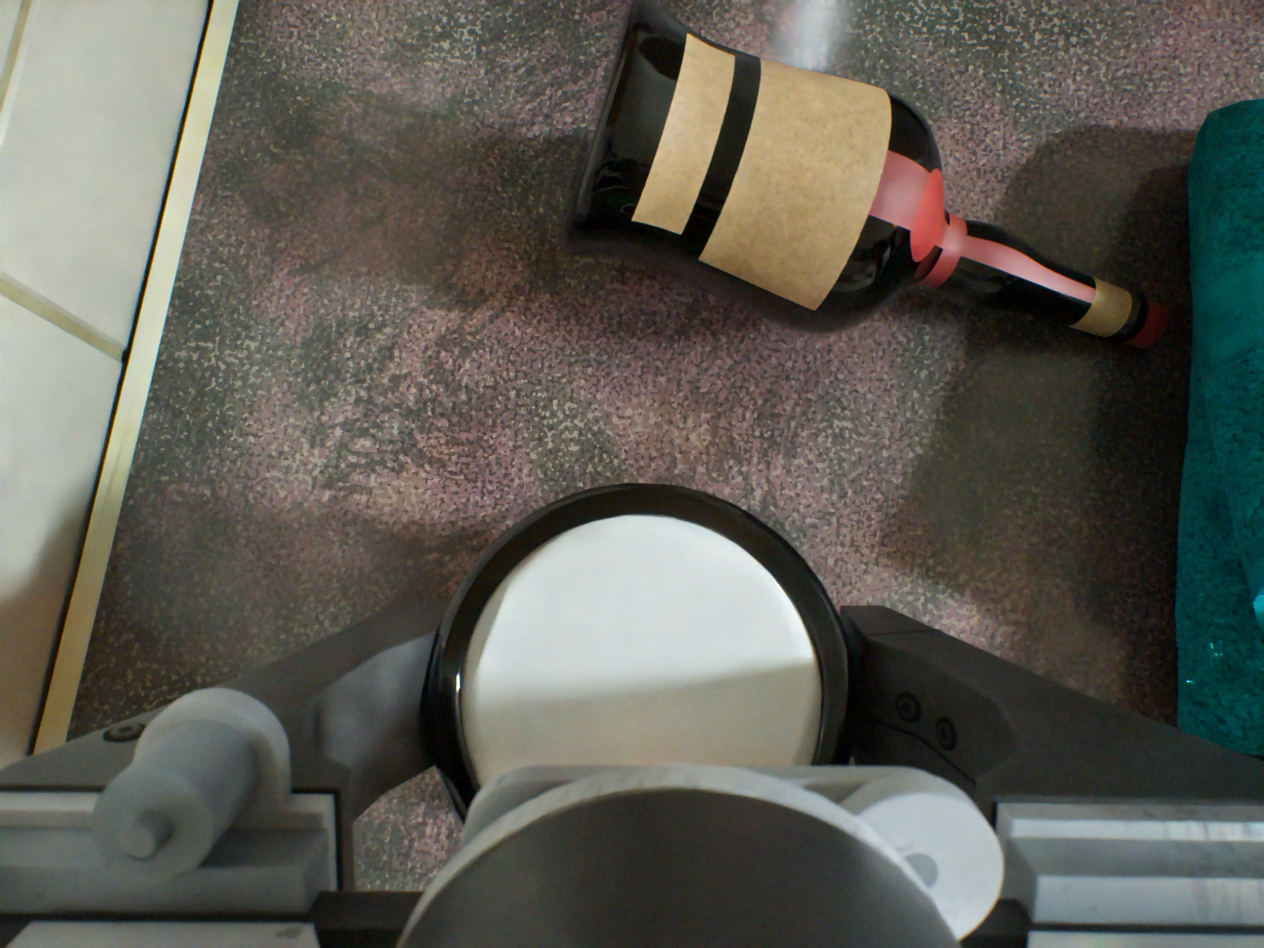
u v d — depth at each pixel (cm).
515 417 27.2
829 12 29.4
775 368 27.2
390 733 16.2
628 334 27.6
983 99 28.7
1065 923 10.2
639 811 7.8
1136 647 25.4
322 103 29.4
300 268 28.3
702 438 26.9
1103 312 25.5
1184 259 27.5
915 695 16.1
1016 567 25.9
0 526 23.4
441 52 29.6
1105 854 10.6
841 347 27.3
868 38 29.2
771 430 26.9
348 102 29.4
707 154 21.3
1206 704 23.2
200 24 29.6
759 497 26.5
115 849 9.5
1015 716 13.6
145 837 9.2
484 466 26.9
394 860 24.9
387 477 27.0
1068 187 28.0
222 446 27.3
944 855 8.8
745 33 29.4
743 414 27.0
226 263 28.4
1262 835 10.9
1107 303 25.5
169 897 10.1
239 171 29.0
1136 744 12.7
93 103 25.0
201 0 29.5
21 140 22.6
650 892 6.7
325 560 26.6
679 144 21.2
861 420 26.8
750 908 6.5
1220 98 28.4
